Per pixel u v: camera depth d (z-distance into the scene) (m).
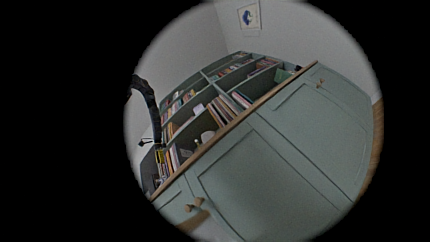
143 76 0.593
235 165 0.241
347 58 0.310
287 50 0.659
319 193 0.164
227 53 1.453
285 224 0.136
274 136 0.265
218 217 0.156
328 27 0.256
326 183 0.168
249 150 0.260
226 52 1.422
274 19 0.465
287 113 0.309
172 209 0.155
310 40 0.433
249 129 0.288
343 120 0.259
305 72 0.430
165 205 0.158
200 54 1.117
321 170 0.191
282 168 0.221
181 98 0.759
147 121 0.989
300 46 0.536
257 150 0.257
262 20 0.536
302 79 0.395
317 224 0.112
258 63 0.818
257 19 0.550
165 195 0.178
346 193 0.131
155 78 0.784
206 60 1.276
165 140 0.472
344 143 0.217
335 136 0.236
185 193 0.192
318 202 0.150
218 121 0.415
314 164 0.207
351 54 0.267
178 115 0.623
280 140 0.256
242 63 0.853
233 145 0.267
